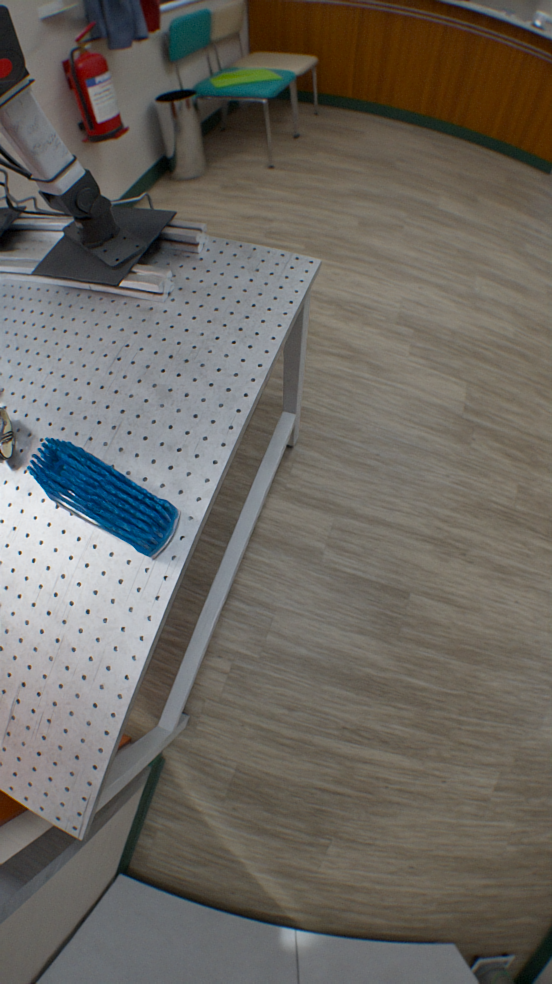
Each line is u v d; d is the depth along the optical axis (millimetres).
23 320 614
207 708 1073
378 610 1152
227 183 1739
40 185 443
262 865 923
